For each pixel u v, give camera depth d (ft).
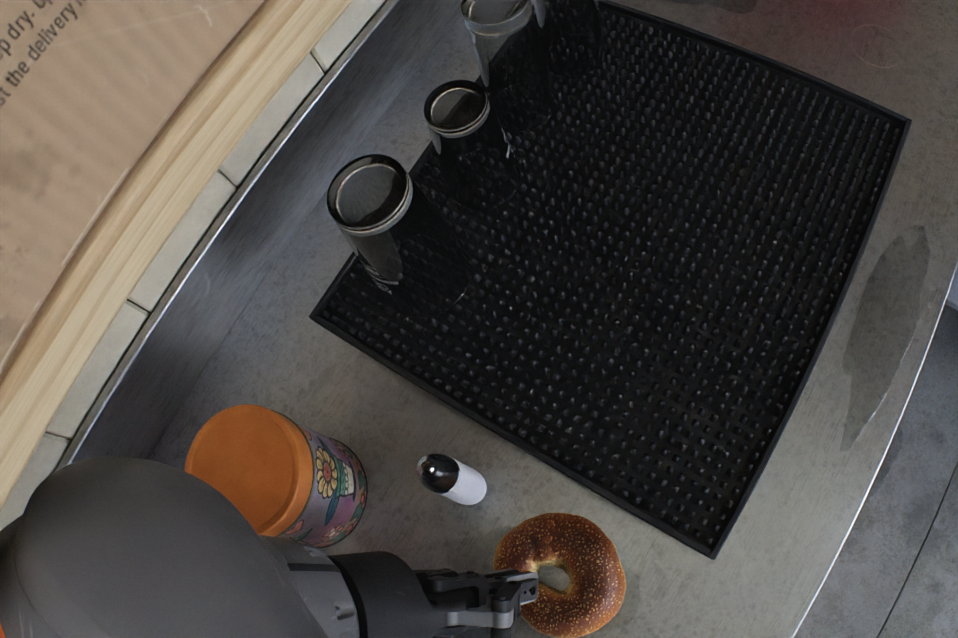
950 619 3.727
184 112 0.698
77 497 0.774
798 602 1.569
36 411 0.679
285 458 1.558
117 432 1.951
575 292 1.979
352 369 2.075
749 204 1.921
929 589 3.839
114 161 0.655
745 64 2.088
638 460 1.778
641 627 1.644
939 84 1.951
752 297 1.854
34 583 0.690
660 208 2.009
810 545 1.611
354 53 2.096
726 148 2.028
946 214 1.807
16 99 0.522
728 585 1.629
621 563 1.712
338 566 1.193
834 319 1.751
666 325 1.886
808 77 2.020
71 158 0.605
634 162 2.081
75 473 0.825
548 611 1.625
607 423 1.823
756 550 1.642
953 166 1.850
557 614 1.616
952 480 4.039
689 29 2.180
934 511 4.006
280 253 2.267
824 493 1.647
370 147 2.350
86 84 0.580
